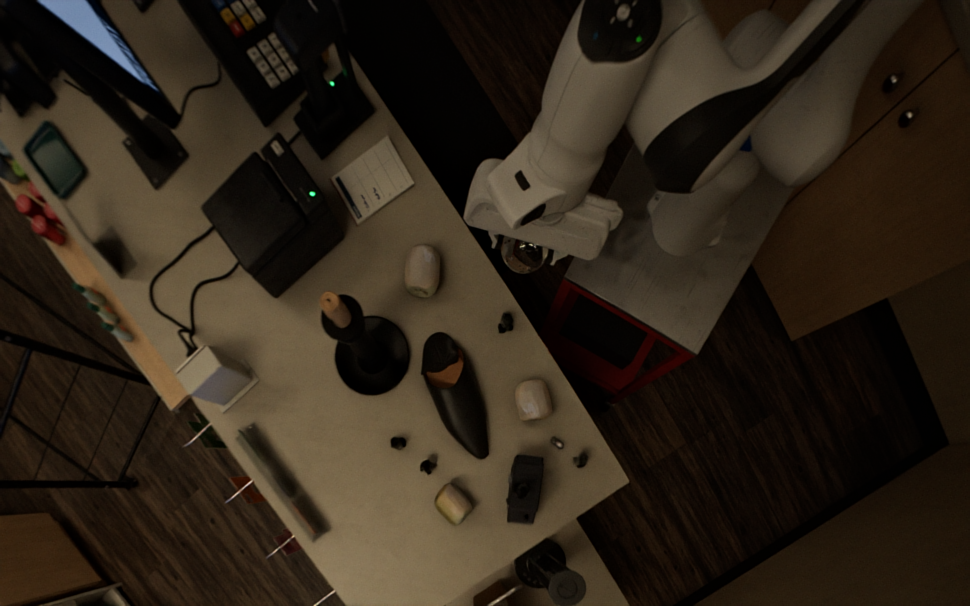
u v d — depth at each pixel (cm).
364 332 77.6
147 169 84.1
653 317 99.4
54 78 81.0
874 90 88.9
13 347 183.3
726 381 167.5
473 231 159.6
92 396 186.8
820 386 164.9
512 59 144.5
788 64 35.3
